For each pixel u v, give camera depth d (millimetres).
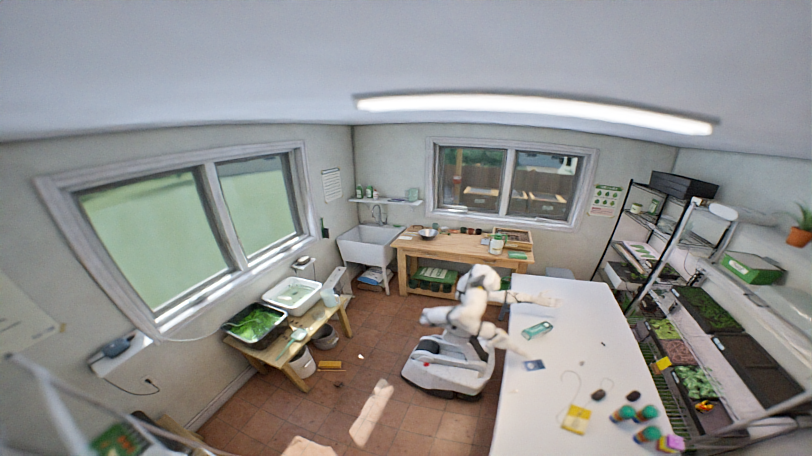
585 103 594
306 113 1207
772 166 814
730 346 774
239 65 332
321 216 2407
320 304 1872
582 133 1969
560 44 268
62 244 563
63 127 400
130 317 825
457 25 244
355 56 370
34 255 468
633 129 1166
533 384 1055
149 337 907
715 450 648
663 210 1979
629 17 157
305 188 2106
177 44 198
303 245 2198
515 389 1036
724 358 798
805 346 446
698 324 1019
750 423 421
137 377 804
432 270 2937
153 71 258
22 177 407
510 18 211
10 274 393
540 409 902
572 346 1290
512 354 1275
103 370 584
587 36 225
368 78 545
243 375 1530
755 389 530
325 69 438
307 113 1211
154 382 881
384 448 1146
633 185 1898
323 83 566
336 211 2642
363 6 191
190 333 1169
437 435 1253
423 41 306
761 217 774
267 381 1591
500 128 2171
